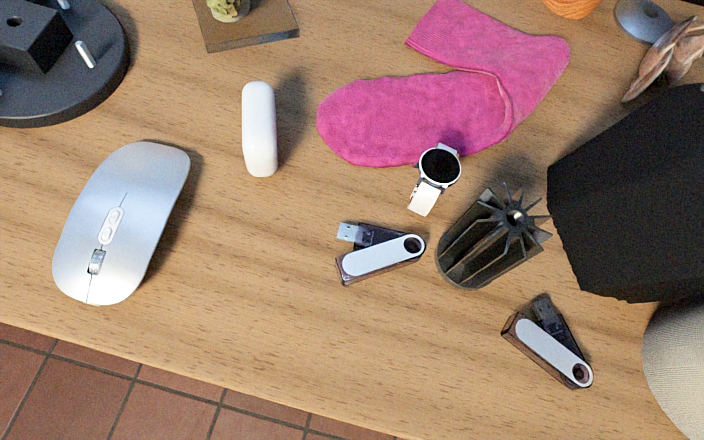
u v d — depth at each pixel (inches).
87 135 11.77
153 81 12.72
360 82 13.28
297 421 39.50
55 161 11.35
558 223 12.31
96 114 12.06
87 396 38.12
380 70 13.98
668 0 17.41
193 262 10.77
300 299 10.75
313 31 14.28
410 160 12.50
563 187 12.33
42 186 11.04
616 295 11.41
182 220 11.16
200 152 12.00
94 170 11.39
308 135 12.66
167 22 13.67
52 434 36.67
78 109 11.75
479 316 11.15
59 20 11.72
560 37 15.70
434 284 11.34
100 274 9.62
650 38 16.01
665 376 10.34
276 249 11.18
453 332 10.90
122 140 11.84
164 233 10.96
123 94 12.42
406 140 12.68
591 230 11.39
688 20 13.25
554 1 15.88
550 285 11.75
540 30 15.71
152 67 12.92
